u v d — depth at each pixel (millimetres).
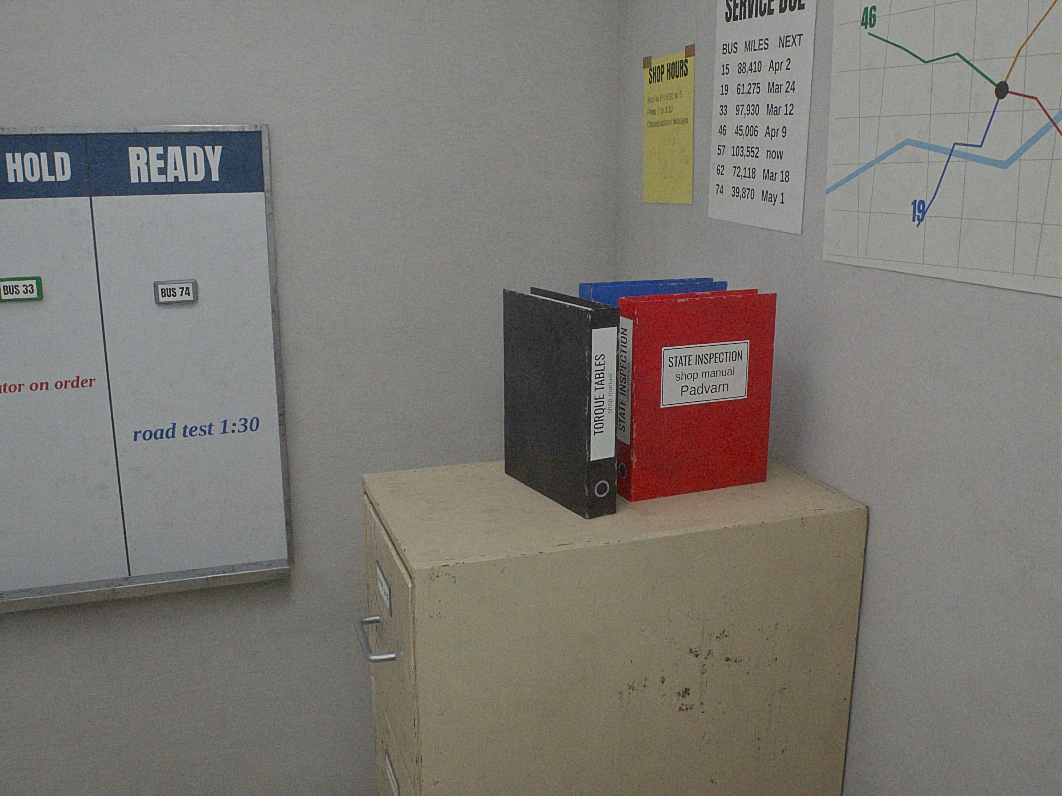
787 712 1458
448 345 2149
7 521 1926
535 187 2130
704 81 1779
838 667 1470
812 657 1449
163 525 2026
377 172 2018
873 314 1383
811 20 1457
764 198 1621
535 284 2180
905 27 1267
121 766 2129
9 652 1998
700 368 1435
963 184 1195
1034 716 1150
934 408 1280
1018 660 1169
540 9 2047
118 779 2133
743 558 1368
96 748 2102
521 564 1261
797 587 1410
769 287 1632
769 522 1368
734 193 1710
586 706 1342
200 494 2036
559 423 1404
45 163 1805
